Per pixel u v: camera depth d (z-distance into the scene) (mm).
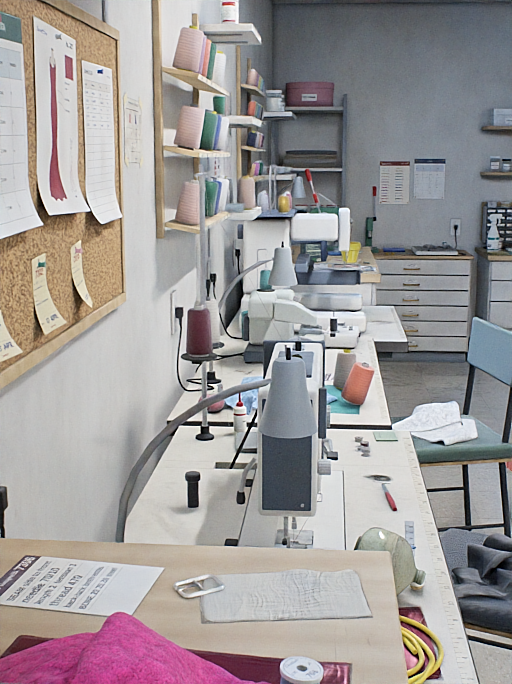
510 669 2571
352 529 1626
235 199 4163
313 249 4600
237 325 3694
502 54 6387
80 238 1556
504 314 6159
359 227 6699
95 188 1647
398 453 2041
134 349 2058
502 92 6436
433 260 6253
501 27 6353
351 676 726
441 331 6341
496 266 6102
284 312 2803
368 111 6537
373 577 899
